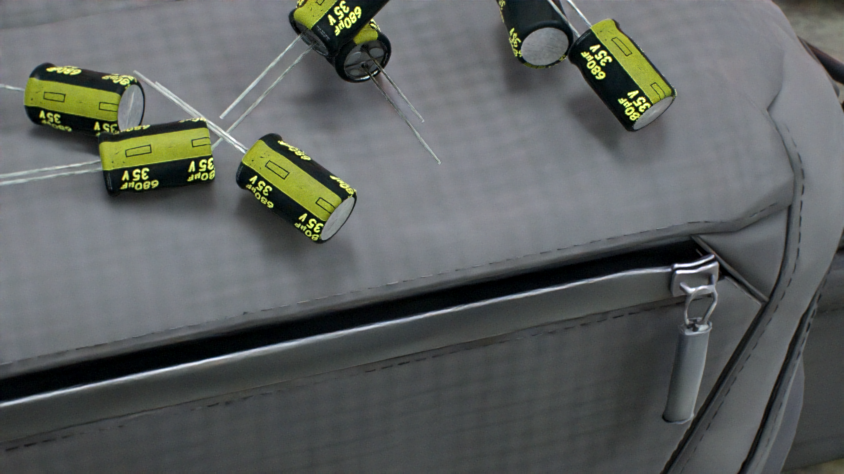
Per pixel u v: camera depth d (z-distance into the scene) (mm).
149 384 373
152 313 370
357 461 412
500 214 391
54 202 373
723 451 456
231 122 395
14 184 376
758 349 434
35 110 382
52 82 379
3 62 403
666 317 410
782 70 419
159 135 368
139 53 407
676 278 399
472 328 392
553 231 390
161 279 371
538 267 392
